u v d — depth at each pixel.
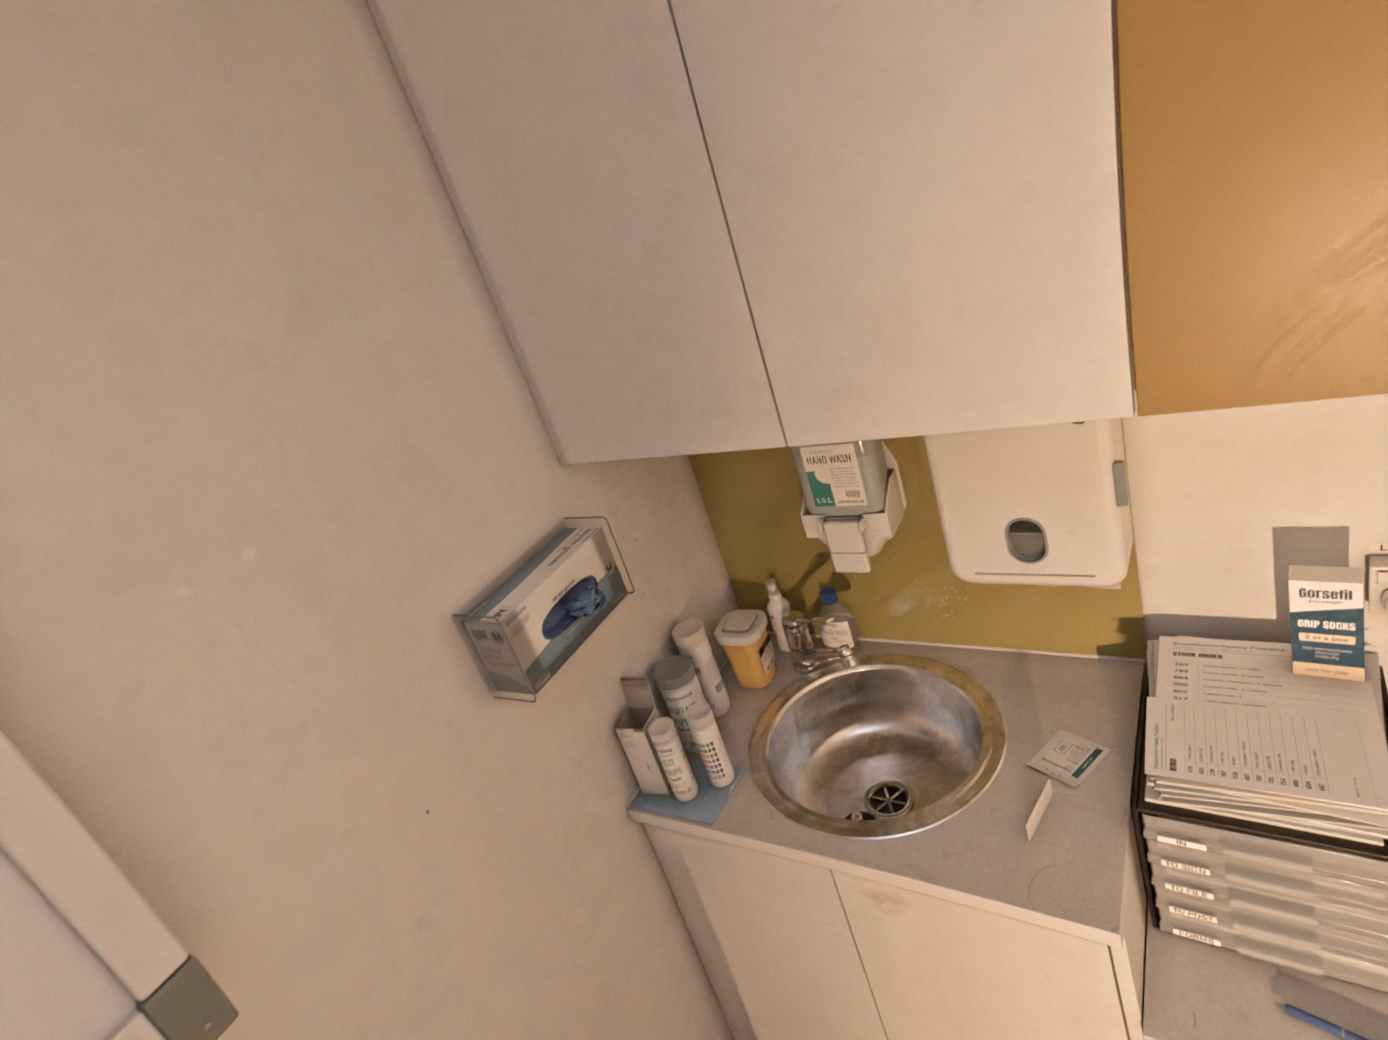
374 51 1.087
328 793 0.999
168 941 0.753
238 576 0.917
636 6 0.911
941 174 0.846
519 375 1.271
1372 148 0.700
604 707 1.417
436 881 1.124
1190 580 1.304
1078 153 0.785
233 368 0.921
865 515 1.410
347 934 1.019
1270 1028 1.074
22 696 0.771
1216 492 1.222
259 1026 0.938
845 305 0.961
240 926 0.919
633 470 1.503
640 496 1.518
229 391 0.916
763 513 1.633
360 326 1.048
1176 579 1.313
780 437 1.097
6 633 0.763
